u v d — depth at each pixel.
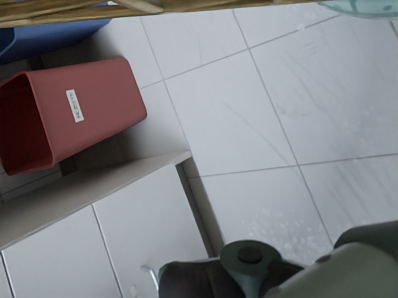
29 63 1.738
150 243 1.022
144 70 1.337
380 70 0.846
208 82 1.161
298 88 0.975
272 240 1.078
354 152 0.903
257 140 1.072
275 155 1.040
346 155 0.916
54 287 0.852
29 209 1.163
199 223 1.228
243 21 1.057
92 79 1.256
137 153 1.413
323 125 0.944
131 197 1.038
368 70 0.862
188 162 1.252
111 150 1.513
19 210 1.203
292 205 1.025
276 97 1.019
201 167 1.218
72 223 0.924
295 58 0.971
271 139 1.043
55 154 1.087
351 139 0.904
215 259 0.087
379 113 0.858
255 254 0.084
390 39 0.826
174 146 1.285
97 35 1.487
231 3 0.360
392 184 0.857
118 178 1.173
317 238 0.989
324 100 0.935
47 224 0.911
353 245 0.055
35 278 0.837
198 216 1.236
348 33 0.881
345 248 0.055
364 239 0.057
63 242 0.896
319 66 0.934
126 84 1.337
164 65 1.272
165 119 1.298
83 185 1.260
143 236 1.017
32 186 1.562
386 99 0.845
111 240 0.964
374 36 0.846
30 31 1.178
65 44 1.480
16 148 1.346
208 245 1.218
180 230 1.089
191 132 1.229
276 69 1.009
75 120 1.163
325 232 0.973
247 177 1.108
